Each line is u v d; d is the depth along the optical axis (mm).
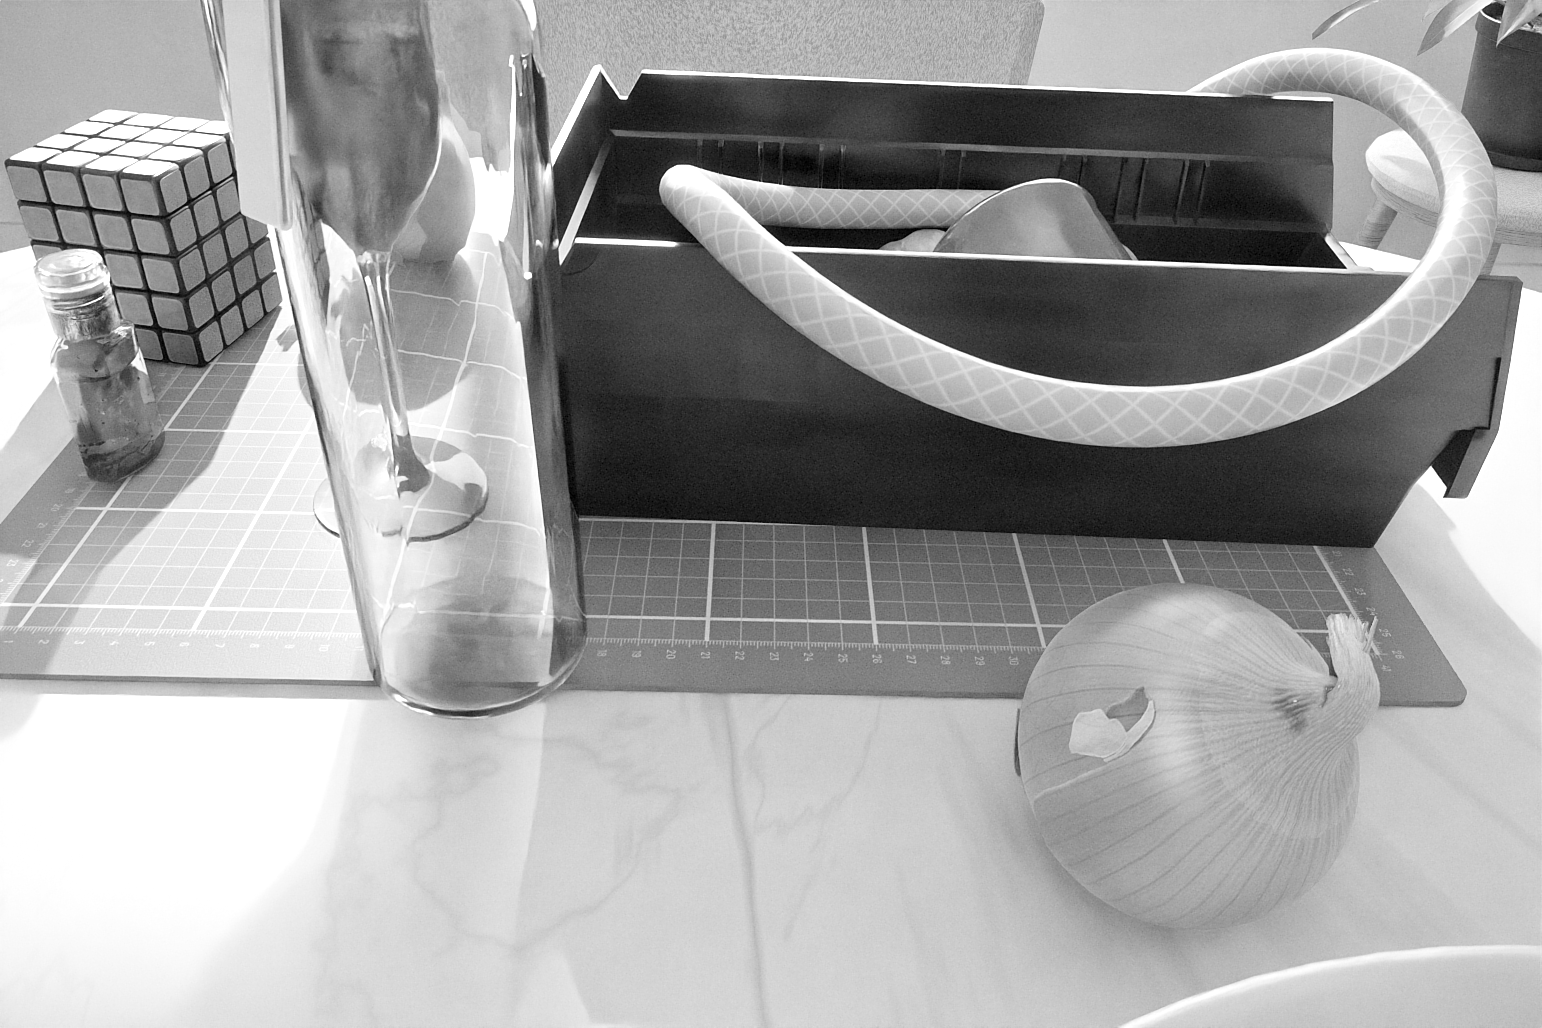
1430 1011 184
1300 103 489
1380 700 365
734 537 419
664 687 360
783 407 397
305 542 409
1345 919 306
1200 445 401
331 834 317
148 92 2093
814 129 501
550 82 1115
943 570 408
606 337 379
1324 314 365
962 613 390
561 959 290
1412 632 390
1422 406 385
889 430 401
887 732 352
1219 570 412
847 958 292
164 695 355
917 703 362
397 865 310
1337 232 2244
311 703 354
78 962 285
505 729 348
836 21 1116
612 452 409
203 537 410
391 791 329
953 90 491
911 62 1099
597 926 297
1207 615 281
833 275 362
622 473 415
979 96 492
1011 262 358
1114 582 405
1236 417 312
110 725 345
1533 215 1555
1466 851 324
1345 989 181
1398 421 388
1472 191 361
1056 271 359
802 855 316
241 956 288
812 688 361
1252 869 265
